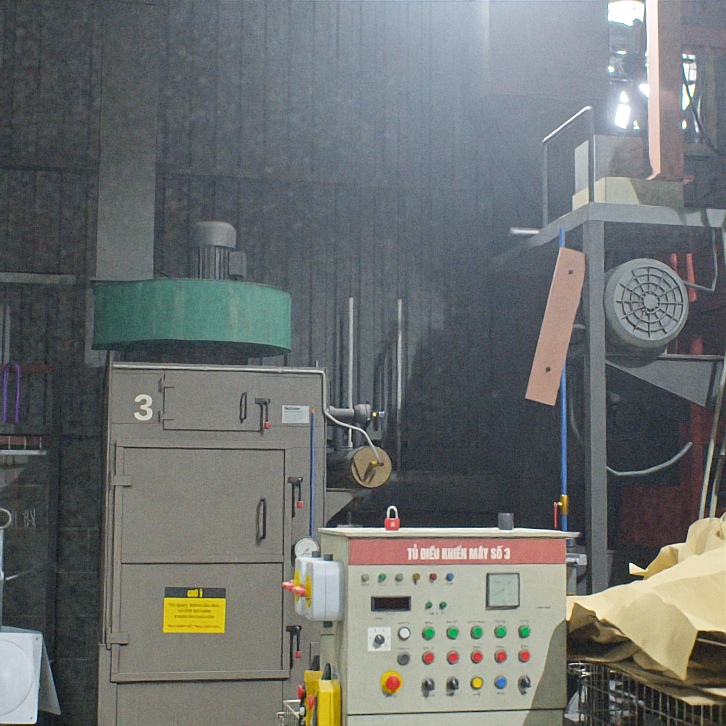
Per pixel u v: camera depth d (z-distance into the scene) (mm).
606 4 5816
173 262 6512
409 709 3516
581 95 5749
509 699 3577
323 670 3753
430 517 6557
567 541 4730
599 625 3752
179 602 5157
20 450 6043
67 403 6337
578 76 5754
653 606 3184
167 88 6588
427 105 6892
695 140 7127
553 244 5285
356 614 3511
